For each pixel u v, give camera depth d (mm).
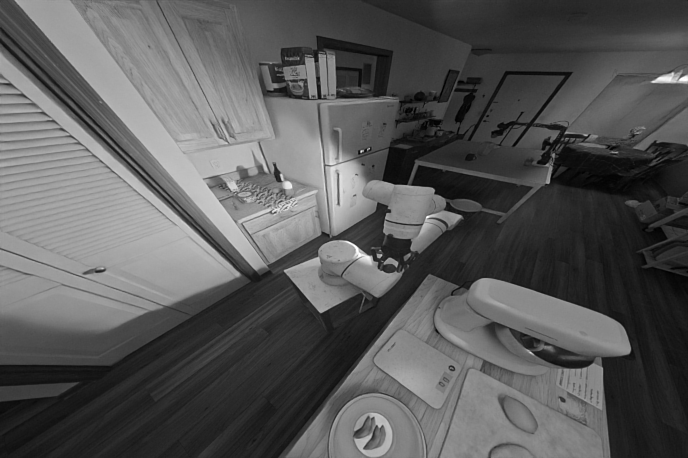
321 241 2239
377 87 2410
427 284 894
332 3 1457
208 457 952
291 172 1725
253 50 1293
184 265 1184
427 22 2100
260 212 1339
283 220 1584
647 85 3440
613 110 3817
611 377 1263
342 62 4586
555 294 1757
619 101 3711
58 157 628
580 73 3682
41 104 552
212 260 1318
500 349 655
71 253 794
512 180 2158
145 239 946
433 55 2698
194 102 998
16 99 526
